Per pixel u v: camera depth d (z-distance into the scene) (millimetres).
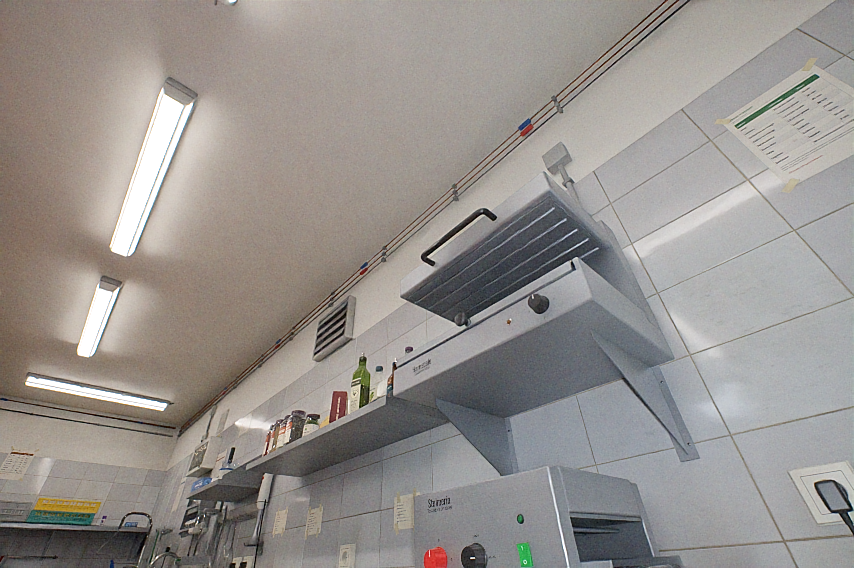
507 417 1154
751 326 783
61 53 1421
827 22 904
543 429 1047
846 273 702
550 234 971
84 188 1918
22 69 1457
